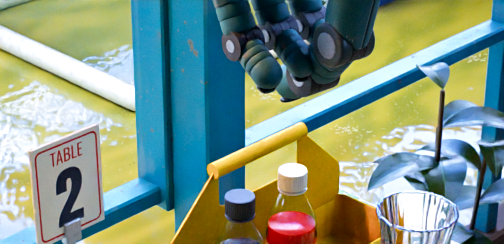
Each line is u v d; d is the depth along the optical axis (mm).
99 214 1043
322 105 2118
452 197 1899
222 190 1818
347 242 1322
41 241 1004
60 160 991
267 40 638
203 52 1704
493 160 1886
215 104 1748
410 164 1954
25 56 4865
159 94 1789
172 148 1825
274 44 635
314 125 2090
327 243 1320
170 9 1726
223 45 630
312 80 634
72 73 4668
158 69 1772
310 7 647
